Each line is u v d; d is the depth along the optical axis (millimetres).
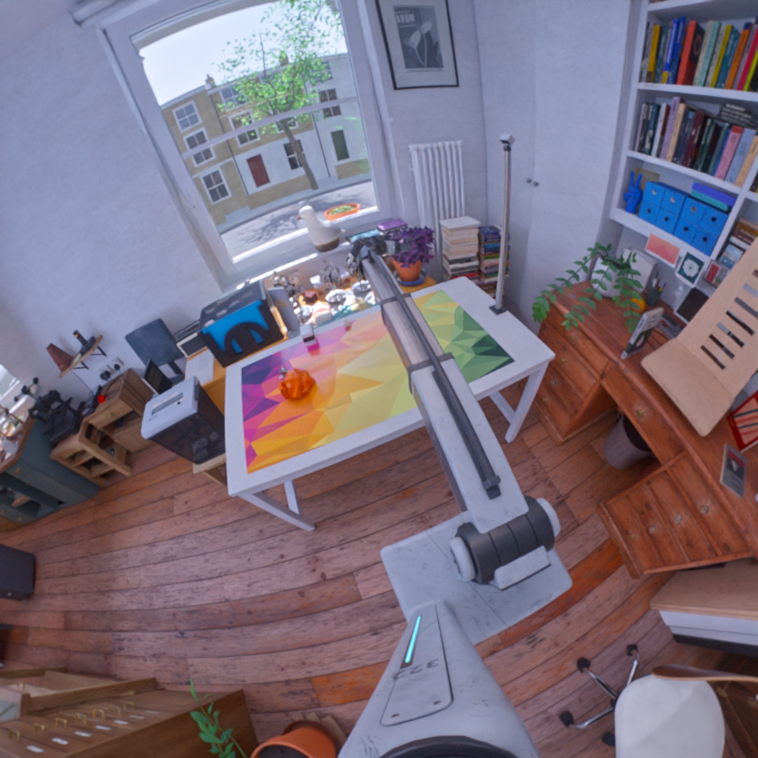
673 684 270
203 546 1384
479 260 1591
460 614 414
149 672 809
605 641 676
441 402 488
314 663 912
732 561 448
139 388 1734
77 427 1407
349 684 827
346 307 1554
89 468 1764
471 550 355
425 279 1602
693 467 531
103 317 1353
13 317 942
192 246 1361
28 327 1051
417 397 540
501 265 959
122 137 739
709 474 459
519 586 420
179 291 1516
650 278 950
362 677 847
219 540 1404
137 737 277
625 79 441
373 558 1245
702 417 511
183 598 1159
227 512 1523
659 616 631
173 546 1392
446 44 849
